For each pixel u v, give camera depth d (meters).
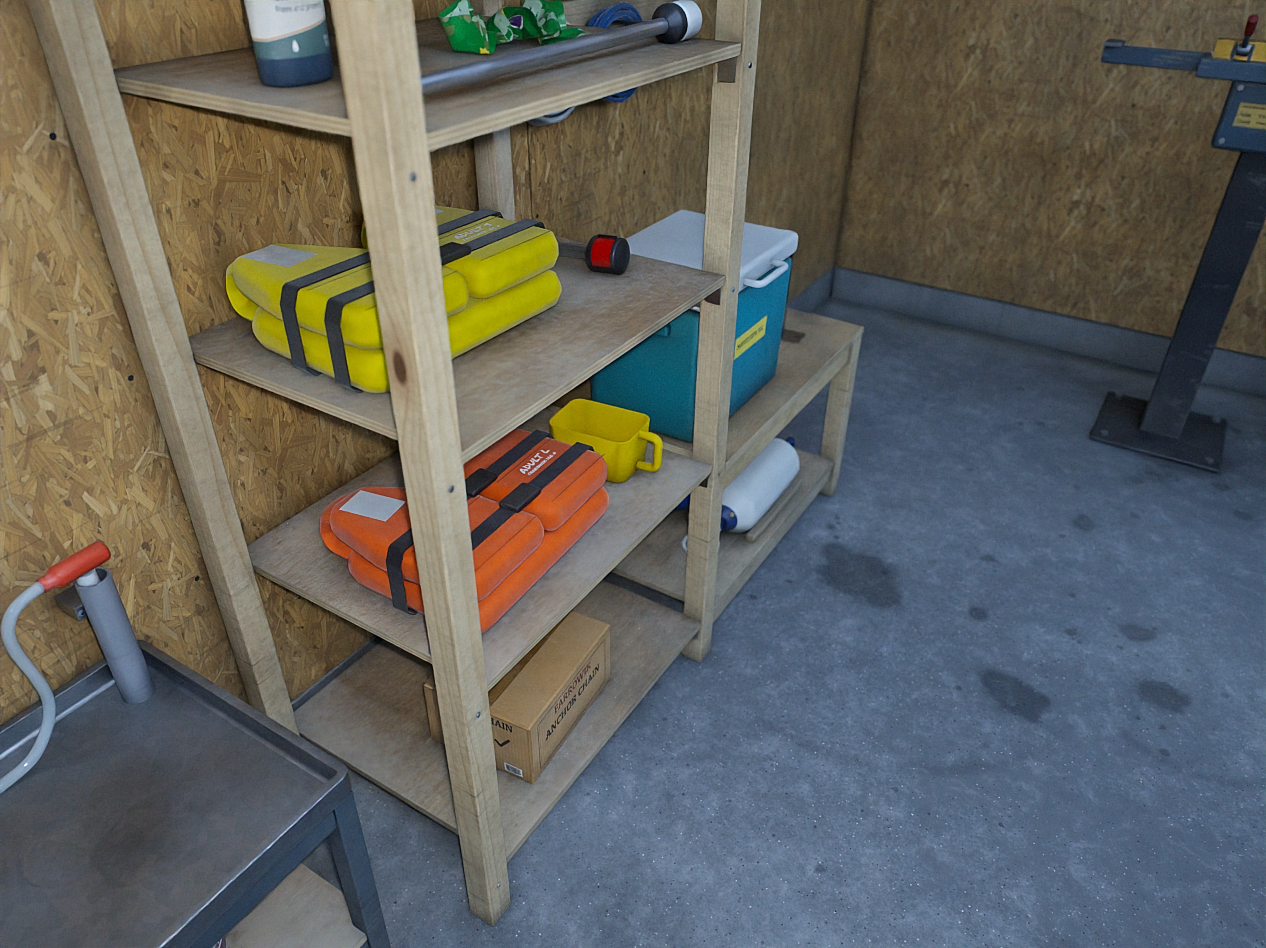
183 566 1.288
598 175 1.868
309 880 1.288
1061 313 2.973
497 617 1.210
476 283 1.124
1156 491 2.350
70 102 0.954
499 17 1.106
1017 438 2.562
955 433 2.581
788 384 1.856
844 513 2.254
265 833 1.039
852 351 2.089
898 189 3.067
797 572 2.063
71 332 1.057
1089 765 1.626
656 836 1.497
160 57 1.049
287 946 1.210
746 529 1.968
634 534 1.400
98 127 0.966
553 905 1.396
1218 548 2.154
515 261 1.158
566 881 1.429
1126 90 2.598
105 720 1.173
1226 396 2.783
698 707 1.728
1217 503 2.309
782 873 1.445
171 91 0.930
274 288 1.057
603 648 1.565
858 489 2.342
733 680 1.787
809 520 2.228
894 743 1.662
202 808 1.065
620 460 1.481
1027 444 2.536
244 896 0.989
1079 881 1.439
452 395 0.907
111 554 1.186
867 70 2.944
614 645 1.708
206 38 1.088
